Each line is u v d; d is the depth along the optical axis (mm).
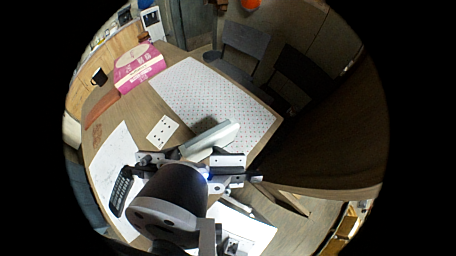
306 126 614
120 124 269
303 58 468
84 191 395
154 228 50
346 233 365
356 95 239
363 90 191
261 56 634
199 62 389
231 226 418
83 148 210
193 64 382
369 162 97
